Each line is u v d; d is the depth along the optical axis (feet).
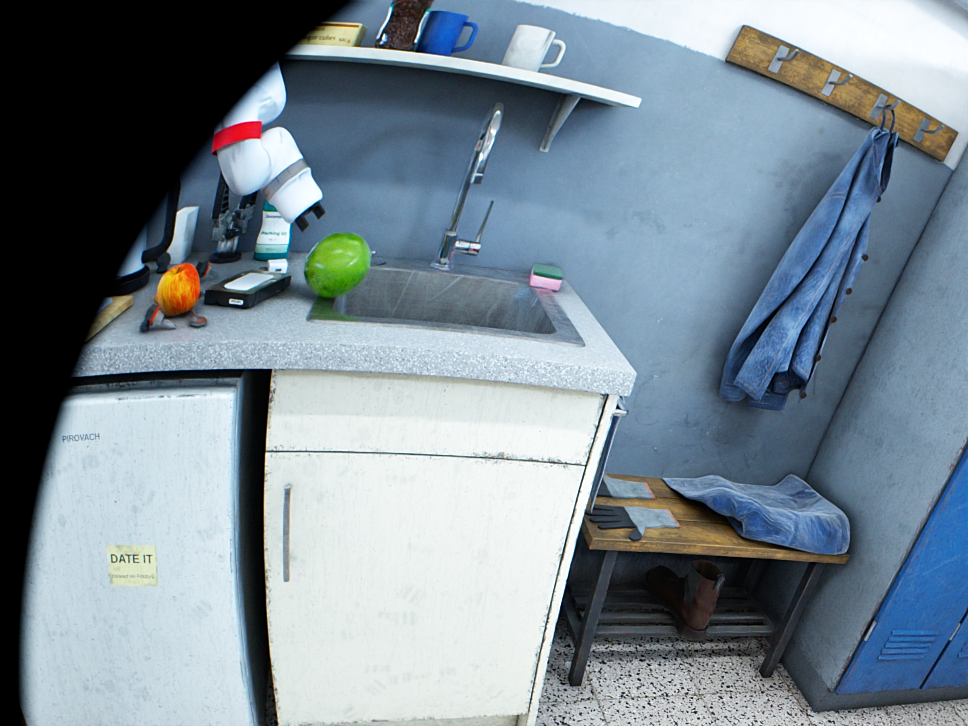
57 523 1.818
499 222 3.913
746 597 7.230
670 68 3.659
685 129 4.073
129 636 2.441
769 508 5.772
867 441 6.259
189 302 1.994
